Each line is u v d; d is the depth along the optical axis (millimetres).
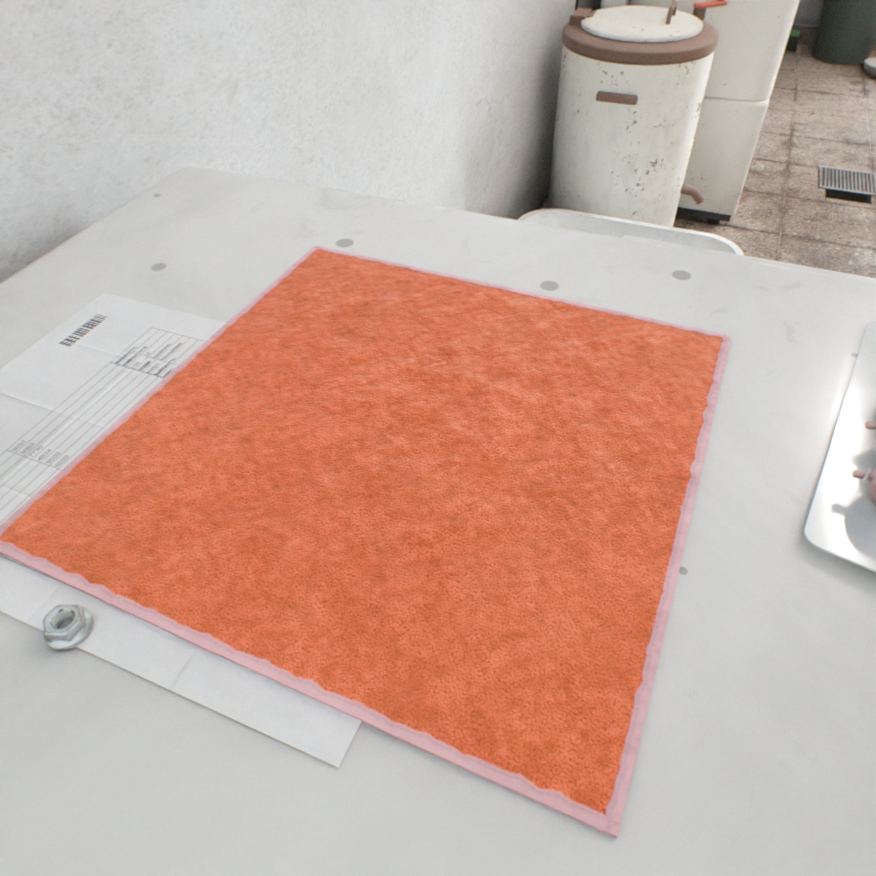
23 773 237
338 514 314
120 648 270
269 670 260
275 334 416
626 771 231
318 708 251
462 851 217
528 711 247
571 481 326
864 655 261
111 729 248
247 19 711
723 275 456
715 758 235
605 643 265
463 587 285
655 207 1853
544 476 328
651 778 231
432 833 221
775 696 250
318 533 306
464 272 467
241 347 407
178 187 576
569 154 1823
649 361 389
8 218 524
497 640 267
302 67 821
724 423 354
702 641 267
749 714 246
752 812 223
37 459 347
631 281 454
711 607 277
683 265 466
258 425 358
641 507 313
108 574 293
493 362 392
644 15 1688
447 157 1329
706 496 319
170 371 396
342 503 318
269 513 315
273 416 363
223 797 230
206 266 481
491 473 330
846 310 424
